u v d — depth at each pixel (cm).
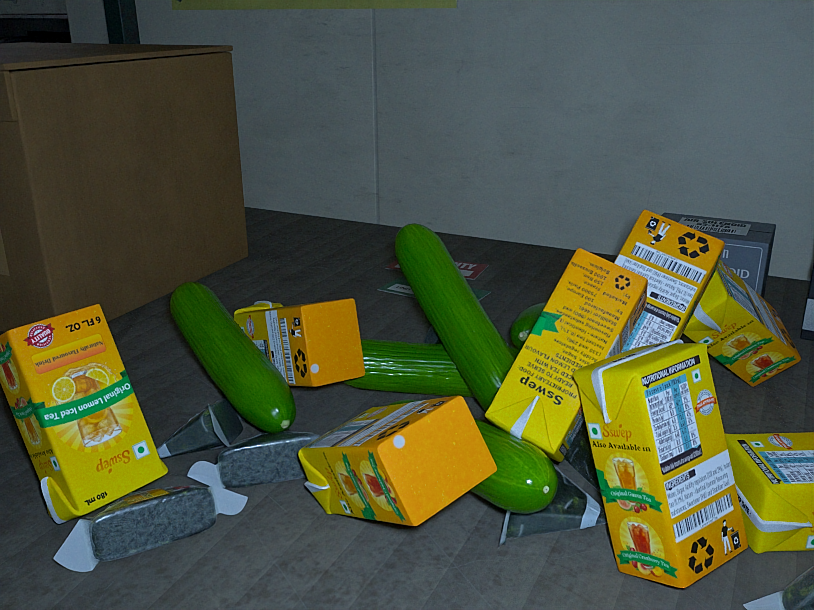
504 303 74.1
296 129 103.3
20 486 46.4
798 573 38.8
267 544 41.2
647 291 45.7
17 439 51.5
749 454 41.3
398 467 34.8
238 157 84.3
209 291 57.2
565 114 86.2
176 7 105.5
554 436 39.4
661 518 35.8
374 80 95.8
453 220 96.8
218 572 39.2
